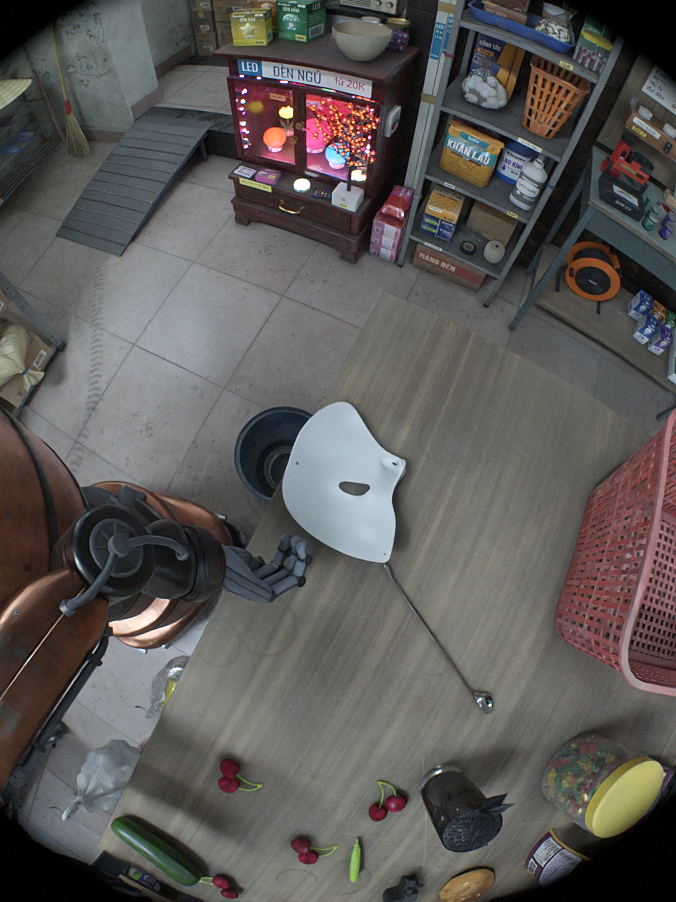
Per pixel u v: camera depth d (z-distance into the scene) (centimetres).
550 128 93.1
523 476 55.5
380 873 38.4
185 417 160.8
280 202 164.4
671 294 142.7
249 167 161.1
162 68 204.8
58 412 160.6
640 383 169.8
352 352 60.0
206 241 184.8
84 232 185.8
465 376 59.4
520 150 114.2
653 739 43.0
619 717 45.0
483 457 56.1
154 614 94.6
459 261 166.4
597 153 106.5
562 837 38.7
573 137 87.2
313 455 54.2
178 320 172.6
